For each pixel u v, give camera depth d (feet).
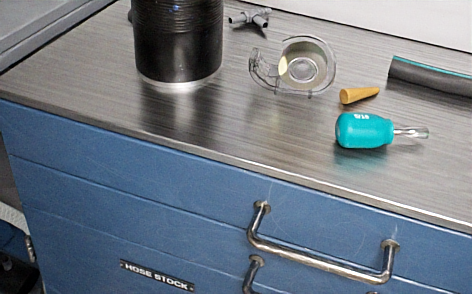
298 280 1.649
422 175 1.481
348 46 2.136
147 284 1.918
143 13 1.585
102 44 1.905
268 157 1.465
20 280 2.979
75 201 1.774
